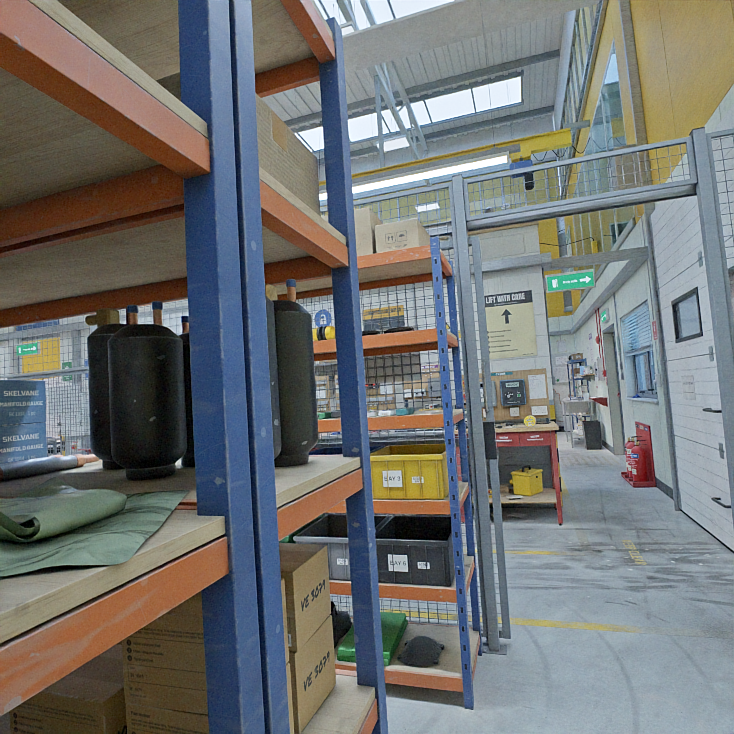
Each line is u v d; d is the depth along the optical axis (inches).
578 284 192.28
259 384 18.72
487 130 523.45
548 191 499.17
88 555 11.91
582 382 451.87
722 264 81.48
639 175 194.75
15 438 34.65
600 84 255.22
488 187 520.59
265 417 18.94
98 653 11.07
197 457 16.71
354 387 30.04
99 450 30.62
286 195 22.91
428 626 92.68
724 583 111.68
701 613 98.50
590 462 293.10
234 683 15.92
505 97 464.05
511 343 199.37
